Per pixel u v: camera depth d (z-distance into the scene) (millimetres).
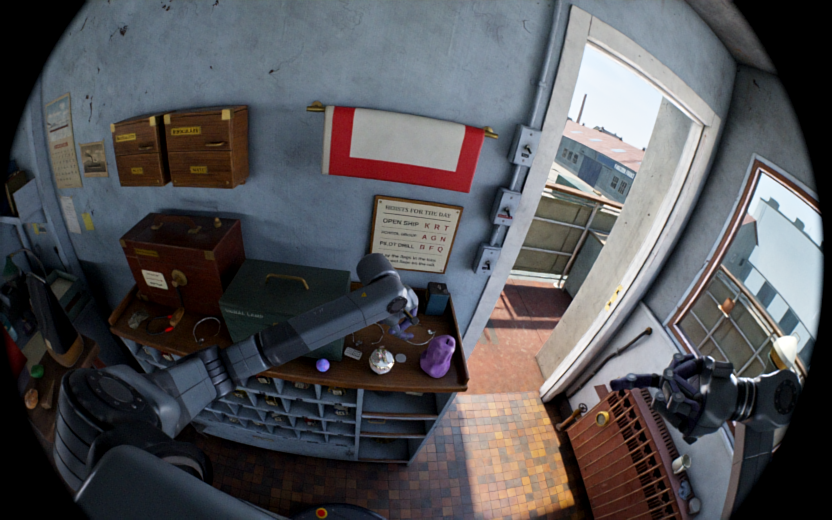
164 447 121
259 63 578
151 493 64
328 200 832
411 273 1006
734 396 160
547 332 2354
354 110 623
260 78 603
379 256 634
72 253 804
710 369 206
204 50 520
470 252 968
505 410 1673
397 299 566
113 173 665
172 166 594
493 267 960
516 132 721
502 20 548
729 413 156
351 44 581
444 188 750
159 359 735
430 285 958
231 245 759
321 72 617
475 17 546
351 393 854
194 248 640
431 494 1177
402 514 1065
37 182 491
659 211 1008
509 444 1465
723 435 495
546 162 780
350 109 622
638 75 626
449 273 1015
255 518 81
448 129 656
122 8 325
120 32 379
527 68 625
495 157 779
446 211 863
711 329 1943
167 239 644
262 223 859
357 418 890
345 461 1268
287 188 799
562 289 2930
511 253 969
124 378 179
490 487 1226
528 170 803
